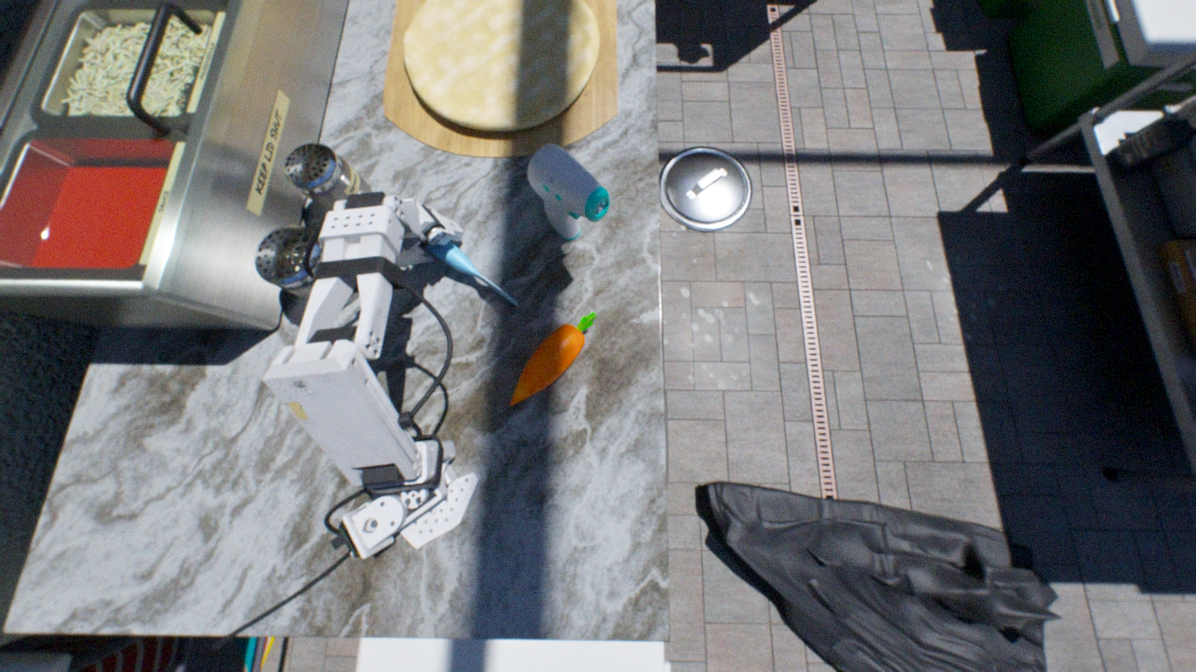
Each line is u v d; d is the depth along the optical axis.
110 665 1.002
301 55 0.540
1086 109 1.490
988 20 1.784
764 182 1.585
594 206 0.389
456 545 0.452
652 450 0.476
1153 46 1.254
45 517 0.459
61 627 0.432
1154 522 1.285
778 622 1.218
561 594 0.440
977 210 1.554
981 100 1.679
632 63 0.614
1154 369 1.404
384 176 0.566
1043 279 1.486
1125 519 1.287
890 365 1.408
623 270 0.532
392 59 0.601
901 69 1.720
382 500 0.394
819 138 1.634
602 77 0.593
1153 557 1.261
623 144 0.579
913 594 1.176
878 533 1.237
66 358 0.539
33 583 0.442
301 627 0.432
